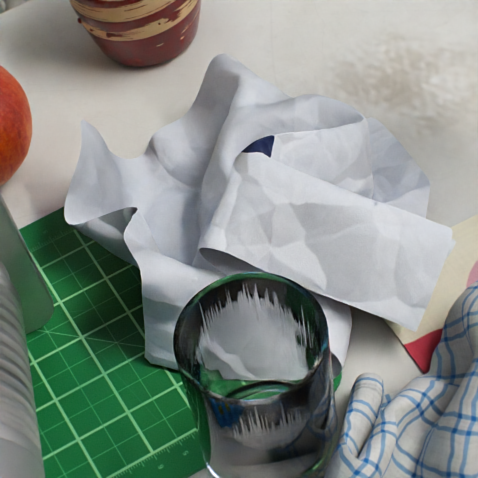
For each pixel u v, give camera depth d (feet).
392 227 1.895
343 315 1.938
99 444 1.927
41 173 2.303
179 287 1.880
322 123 2.066
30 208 2.255
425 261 1.900
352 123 2.059
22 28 2.557
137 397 1.969
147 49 2.365
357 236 1.885
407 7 2.432
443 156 2.190
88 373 2.010
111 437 1.932
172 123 2.247
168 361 1.974
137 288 2.099
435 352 1.907
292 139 1.962
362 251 1.887
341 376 1.945
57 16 2.564
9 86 2.186
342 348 1.914
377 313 1.900
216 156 2.058
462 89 2.280
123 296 2.093
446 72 2.312
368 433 1.803
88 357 2.029
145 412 1.950
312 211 1.879
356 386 1.864
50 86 2.441
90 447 1.926
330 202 1.882
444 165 2.178
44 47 2.512
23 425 1.709
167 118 2.343
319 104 2.066
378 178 2.138
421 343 1.959
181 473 1.877
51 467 1.915
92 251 2.162
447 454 1.750
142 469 1.890
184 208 2.166
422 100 2.274
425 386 1.835
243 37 2.447
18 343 1.809
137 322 2.057
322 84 2.338
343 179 2.010
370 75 2.331
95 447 1.925
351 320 1.957
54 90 2.432
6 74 2.204
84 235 2.186
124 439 1.926
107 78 2.431
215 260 1.900
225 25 2.475
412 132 2.234
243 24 2.469
